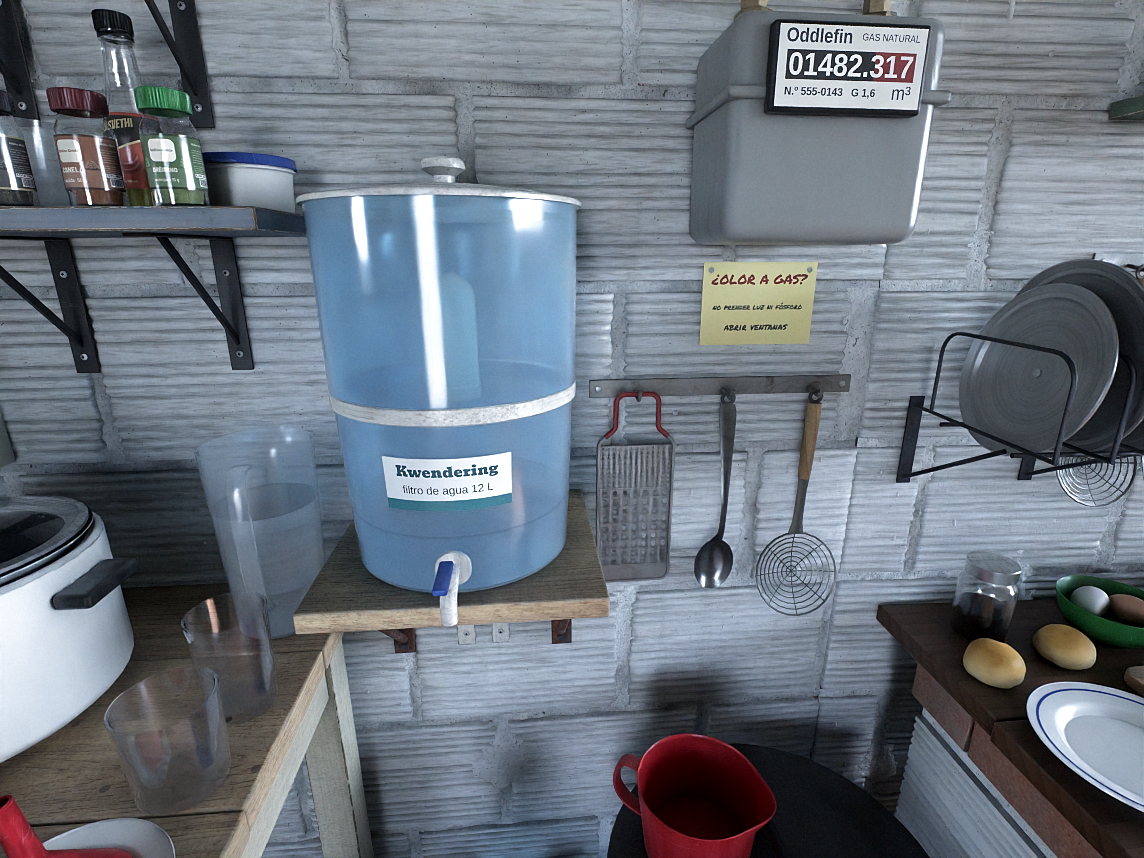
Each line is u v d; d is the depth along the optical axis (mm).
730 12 651
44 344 684
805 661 927
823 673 943
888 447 830
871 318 778
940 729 777
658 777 762
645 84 667
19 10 593
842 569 884
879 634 921
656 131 679
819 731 973
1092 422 638
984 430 706
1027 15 675
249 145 644
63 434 715
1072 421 595
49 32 596
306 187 660
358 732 889
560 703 908
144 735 535
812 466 828
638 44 657
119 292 682
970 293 767
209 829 448
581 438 781
